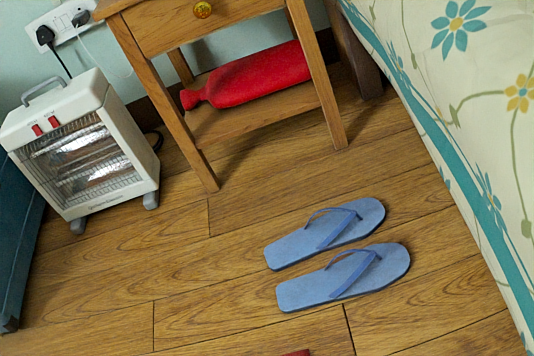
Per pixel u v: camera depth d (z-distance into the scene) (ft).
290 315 2.604
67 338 2.997
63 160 3.514
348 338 2.373
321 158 3.439
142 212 3.699
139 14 2.519
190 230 3.371
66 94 3.040
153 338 2.794
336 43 4.065
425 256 2.559
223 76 3.468
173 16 2.564
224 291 2.883
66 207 3.706
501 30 1.111
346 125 3.598
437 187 2.871
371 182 3.104
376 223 2.797
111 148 3.548
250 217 3.261
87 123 3.425
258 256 2.993
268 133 3.857
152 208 3.659
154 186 3.633
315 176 3.327
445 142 1.604
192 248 3.236
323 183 3.252
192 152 3.278
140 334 2.840
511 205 1.005
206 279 2.999
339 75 4.109
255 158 3.688
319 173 3.334
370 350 2.277
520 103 0.969
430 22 1.370
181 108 4.410
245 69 3.425
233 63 3.603
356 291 2.515
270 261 2.874
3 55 3.684
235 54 4.095
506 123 0.996
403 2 1.541
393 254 2.598
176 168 3.952
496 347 2.002
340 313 2.502
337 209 2.830
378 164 3.197
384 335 2.309
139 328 2.878
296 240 2.922
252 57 3.563
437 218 2.709
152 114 4.408
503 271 1.273
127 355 2.748
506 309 2.125
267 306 2.701
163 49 2.702
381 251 2.643
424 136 1.852
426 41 1.380
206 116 3.470
